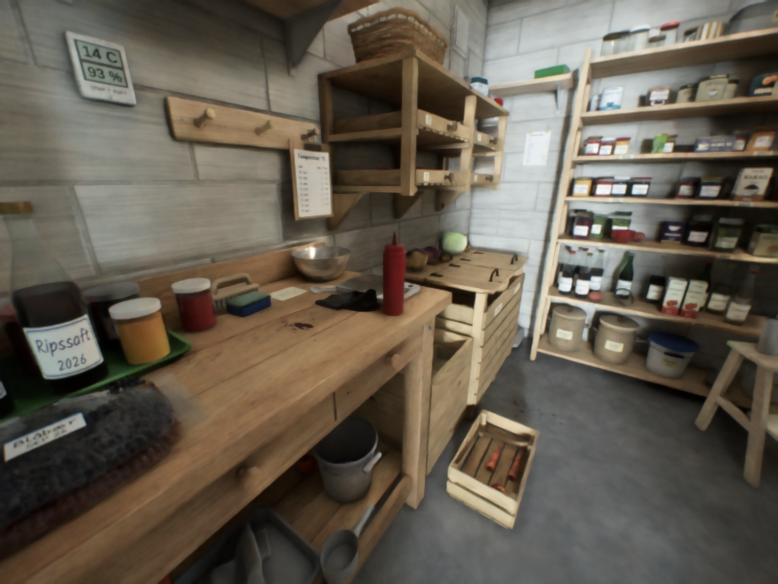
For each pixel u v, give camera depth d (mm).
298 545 917
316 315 785
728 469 1356
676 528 1124
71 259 643
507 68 2081
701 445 1483
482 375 1594
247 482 451
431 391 1139
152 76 694
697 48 1403
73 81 596
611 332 1929
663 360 1819
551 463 1392
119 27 634
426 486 1286
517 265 1808
